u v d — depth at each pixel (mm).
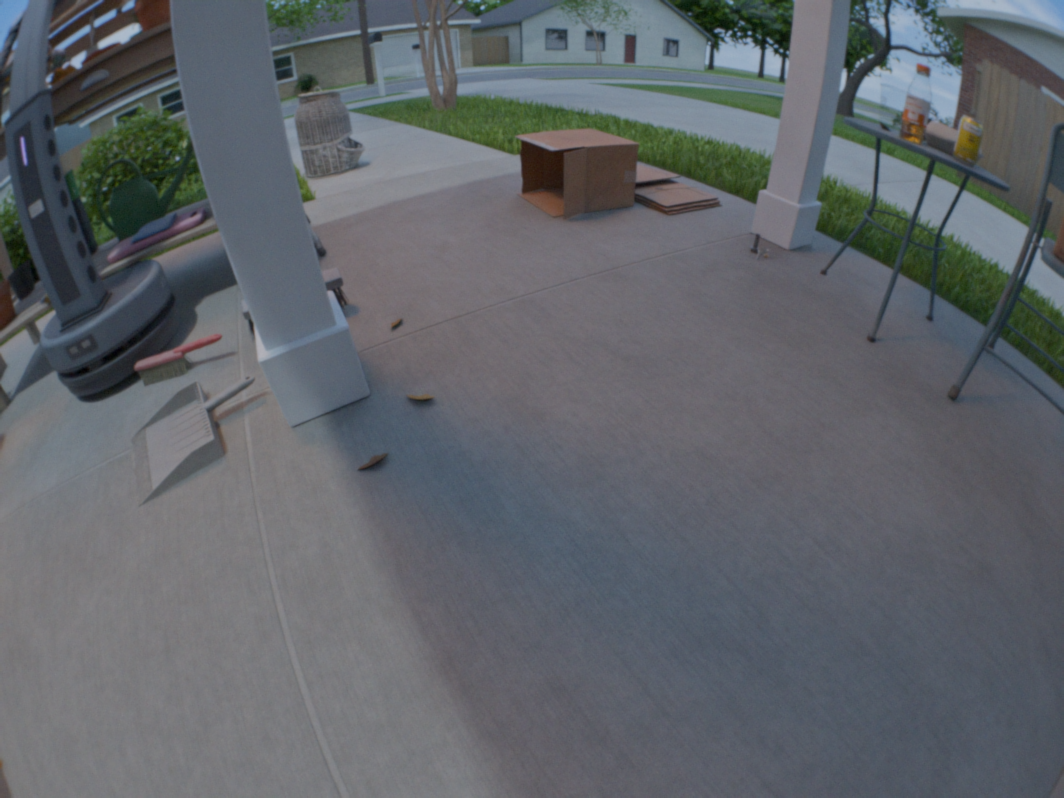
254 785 373
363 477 739
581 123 3144
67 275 721
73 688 386
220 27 389
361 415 850
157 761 357
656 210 1690
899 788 334
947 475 700
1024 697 349
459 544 648
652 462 758
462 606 577
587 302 1144
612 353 983
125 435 807
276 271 659
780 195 1387
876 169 995
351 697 477
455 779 412
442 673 508
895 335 1062
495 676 507
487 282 1232
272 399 889
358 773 407
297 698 468
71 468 725
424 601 581
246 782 373
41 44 300
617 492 714
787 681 478
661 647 529
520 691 493
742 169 2238
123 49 633
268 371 731
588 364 955
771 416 834
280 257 650
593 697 486
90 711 371
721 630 540
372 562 622
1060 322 1193
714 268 1306
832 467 734
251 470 748
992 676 403
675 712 466
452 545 647
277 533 651
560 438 802
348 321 1106
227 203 552
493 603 580
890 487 692
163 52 732
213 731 413
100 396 915
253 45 434
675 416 838
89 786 268
